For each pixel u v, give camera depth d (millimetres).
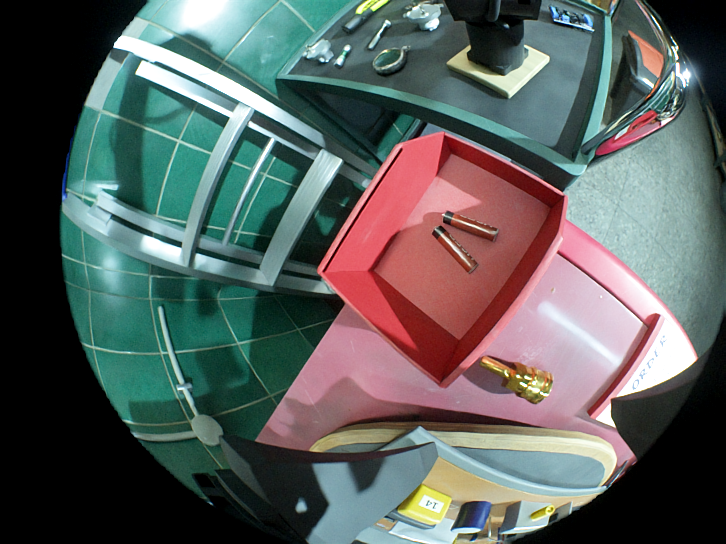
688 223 387
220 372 366
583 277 122
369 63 273
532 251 118
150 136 220
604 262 116
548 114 163
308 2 303
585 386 99
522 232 145
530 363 126
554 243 81
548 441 76
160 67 152
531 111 171
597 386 93
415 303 169
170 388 200
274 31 308
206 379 314
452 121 198
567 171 140
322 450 144
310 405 198
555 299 129
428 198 180
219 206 462
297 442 198
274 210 625
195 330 410
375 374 174
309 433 192
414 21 223
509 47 143
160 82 162
